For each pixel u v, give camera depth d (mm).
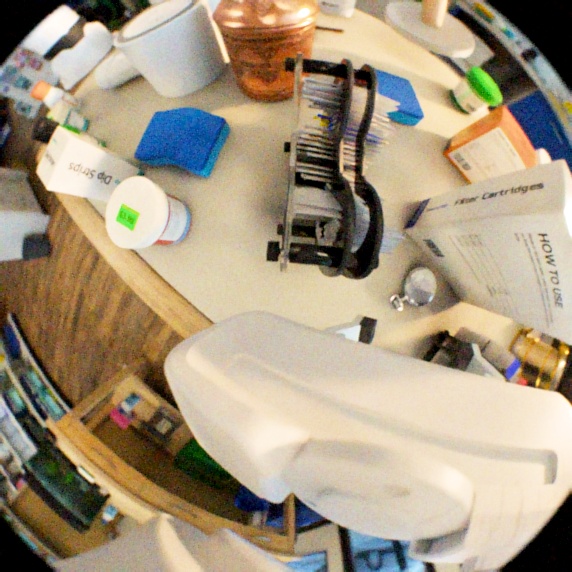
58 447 438
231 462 54
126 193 136
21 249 919
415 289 200
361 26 137
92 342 1280
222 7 57
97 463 490
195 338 88
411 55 144
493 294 135
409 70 154
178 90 168
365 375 71
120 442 988
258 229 211
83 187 132
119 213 138
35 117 841
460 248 139
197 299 227
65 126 114
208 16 82
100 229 216
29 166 997
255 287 221
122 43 67
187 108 162
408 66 152
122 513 537
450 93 149
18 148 921
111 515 433
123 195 136
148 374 1287
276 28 76
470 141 128
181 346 81
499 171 123
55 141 84
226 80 176
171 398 1313
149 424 1145
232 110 186
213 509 984
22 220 806
